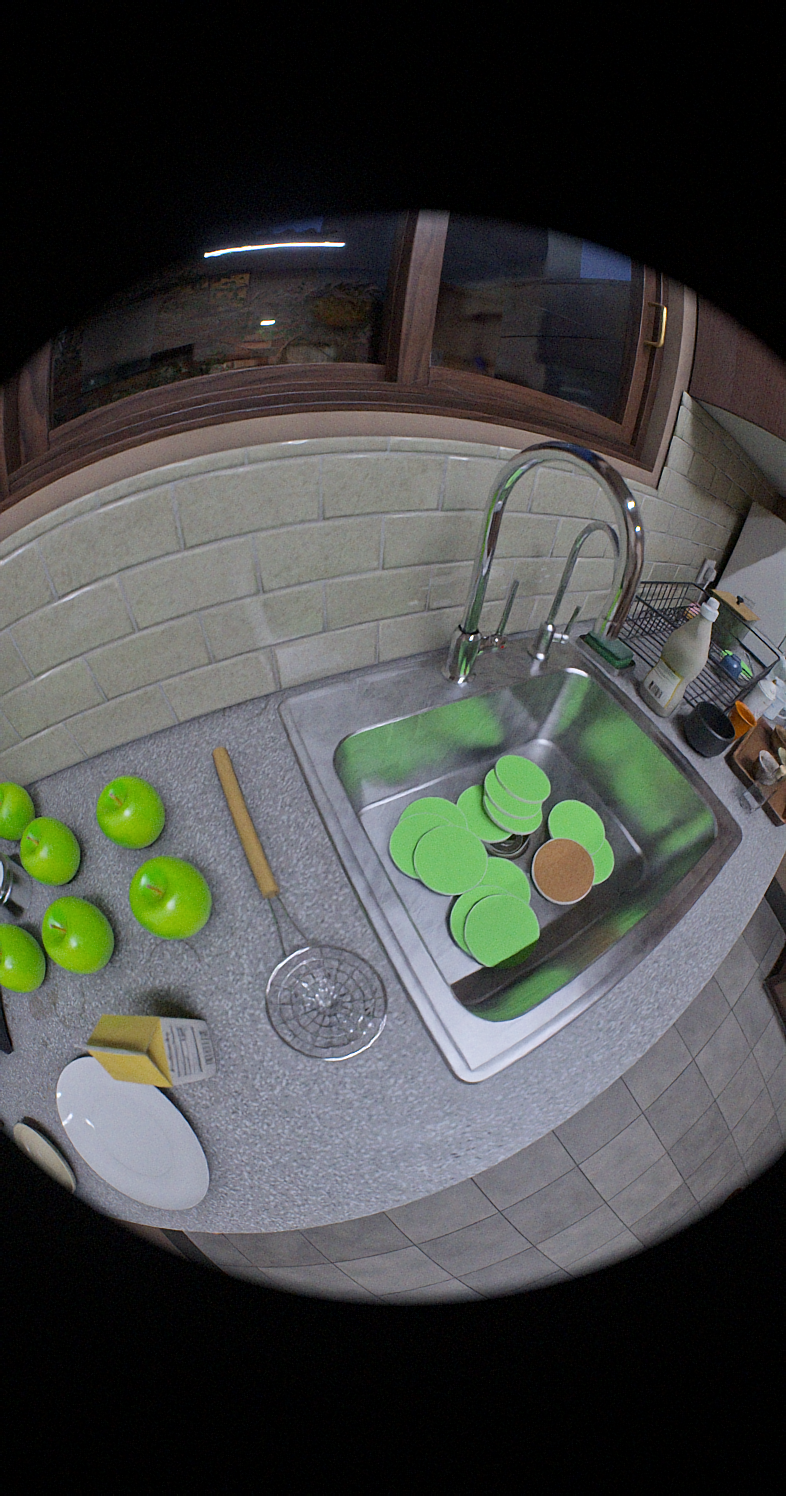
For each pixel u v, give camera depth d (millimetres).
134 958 277
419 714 511
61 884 286
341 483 330
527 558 529
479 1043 267
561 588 513
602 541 560
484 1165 187
